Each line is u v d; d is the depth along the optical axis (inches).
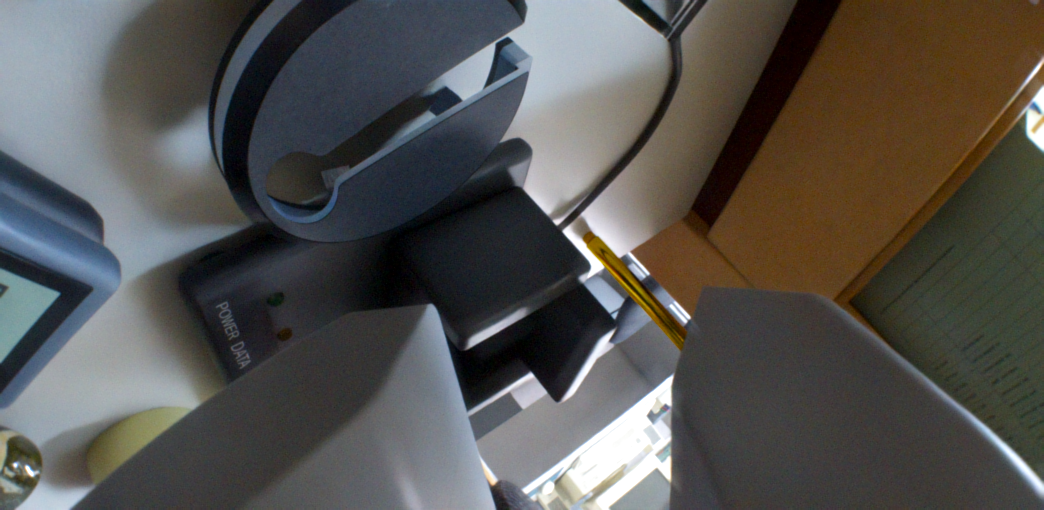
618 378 132.41
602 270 126.49
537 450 120.65
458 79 7.45
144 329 6.87
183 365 7.94
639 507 98.98
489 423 131.14
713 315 2.37
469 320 7.37
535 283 7.91
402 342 2.52
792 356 1.98
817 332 2.13
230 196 6.37
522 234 8.39
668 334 12.97
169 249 6.27
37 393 6.19
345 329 2.76
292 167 6.71
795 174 14.78
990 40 9.09
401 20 4.76
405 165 6.25
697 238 19.04
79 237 4.33
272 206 5.39
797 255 15.91
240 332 7.23
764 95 15.09
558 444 121.93
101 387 7.01
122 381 7.23
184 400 8.56
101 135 4.70
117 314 6.36
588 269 8.31
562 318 8.71
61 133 4.38
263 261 6.69
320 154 5.32
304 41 4.30
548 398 127.68
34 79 3.87
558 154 10.54
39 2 3.48
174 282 6.69
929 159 11.38
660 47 9.97
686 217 19.30
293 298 7.50
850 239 14.15
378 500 2.10
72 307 4.34
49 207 4.26
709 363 2.00
